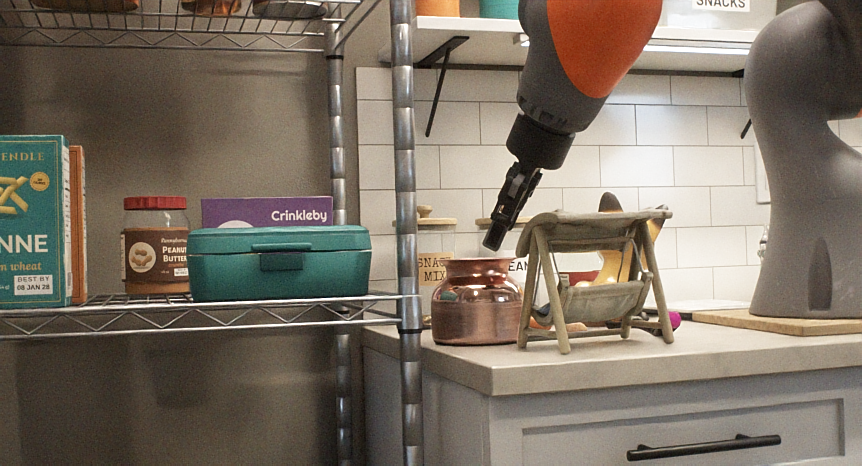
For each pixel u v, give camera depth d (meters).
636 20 1.036
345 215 1.533
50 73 1.464
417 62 1.616
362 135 1.582
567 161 1.679
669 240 1.728
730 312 1.413
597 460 1.040
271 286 1.107
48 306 1.033
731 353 1.052
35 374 1.442
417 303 1.121
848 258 1.235
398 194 1.128
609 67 1.063
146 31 1.475
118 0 1.312
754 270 1.774
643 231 1.167
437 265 1.465
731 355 1.052
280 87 1.558
